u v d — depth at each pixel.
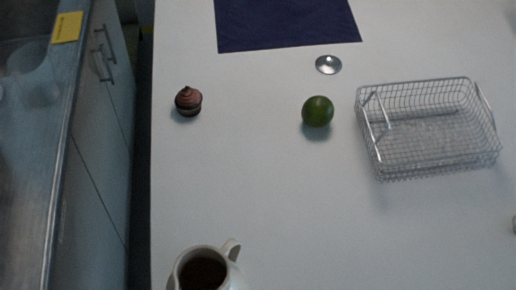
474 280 0.967
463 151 1.150
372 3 1.462
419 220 1.051
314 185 1.108
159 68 1.324
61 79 1.308
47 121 1.226
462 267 0.985
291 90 1.268
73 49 1.374
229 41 1.375
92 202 1.466
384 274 0.984
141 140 2.329
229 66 1.321
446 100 1.241
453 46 1.354
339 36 1.378
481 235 1.024
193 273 0.956
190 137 1.191
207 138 1.188
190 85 1.286
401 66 1.310
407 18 1.422
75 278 1.237
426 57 1.329
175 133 1.199
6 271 0.994
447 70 1.301
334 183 1.110
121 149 1.916
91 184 1.473
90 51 1.562
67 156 1.197
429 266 0.990
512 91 1.256
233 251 0.896
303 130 1.195
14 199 1.096
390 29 1.395
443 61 1.320
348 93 1.259
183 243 1.035
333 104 1.239
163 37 1.394
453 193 1.086
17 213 1.075
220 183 1.117
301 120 1.212
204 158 1.156
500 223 1.038
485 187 1.092
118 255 1.712
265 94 1.262
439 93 1.254
